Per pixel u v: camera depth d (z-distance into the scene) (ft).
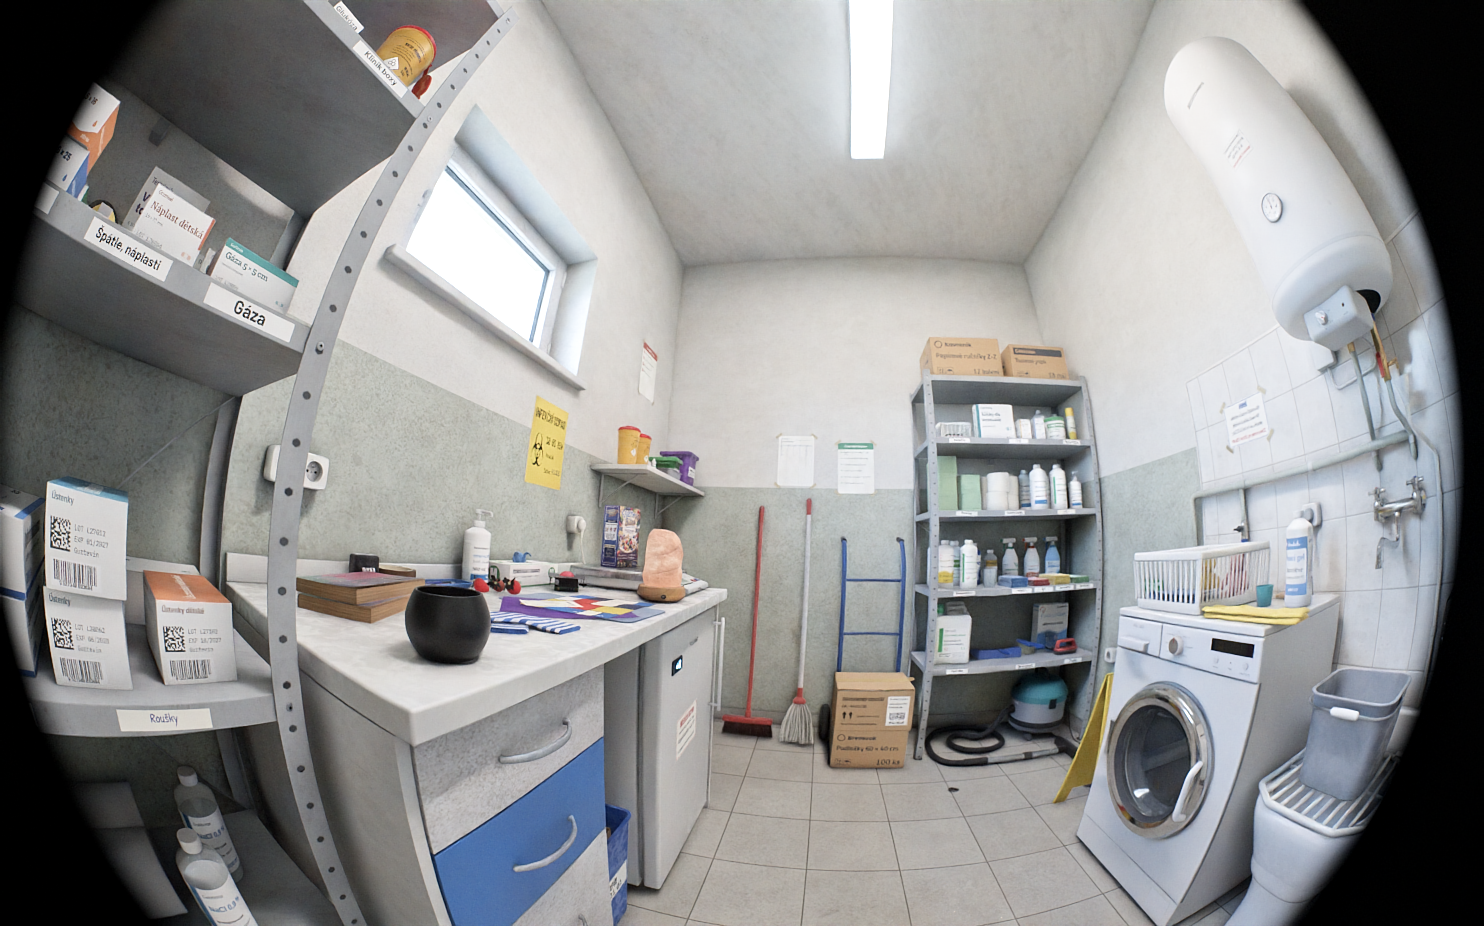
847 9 3.347
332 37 0.619
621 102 5.059
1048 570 6.313
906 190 6.546
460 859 0.901
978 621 6.815
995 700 6.403
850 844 3.493
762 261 9.177
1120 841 1.857
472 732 1.142
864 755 5.352
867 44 3.685
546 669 1.496
